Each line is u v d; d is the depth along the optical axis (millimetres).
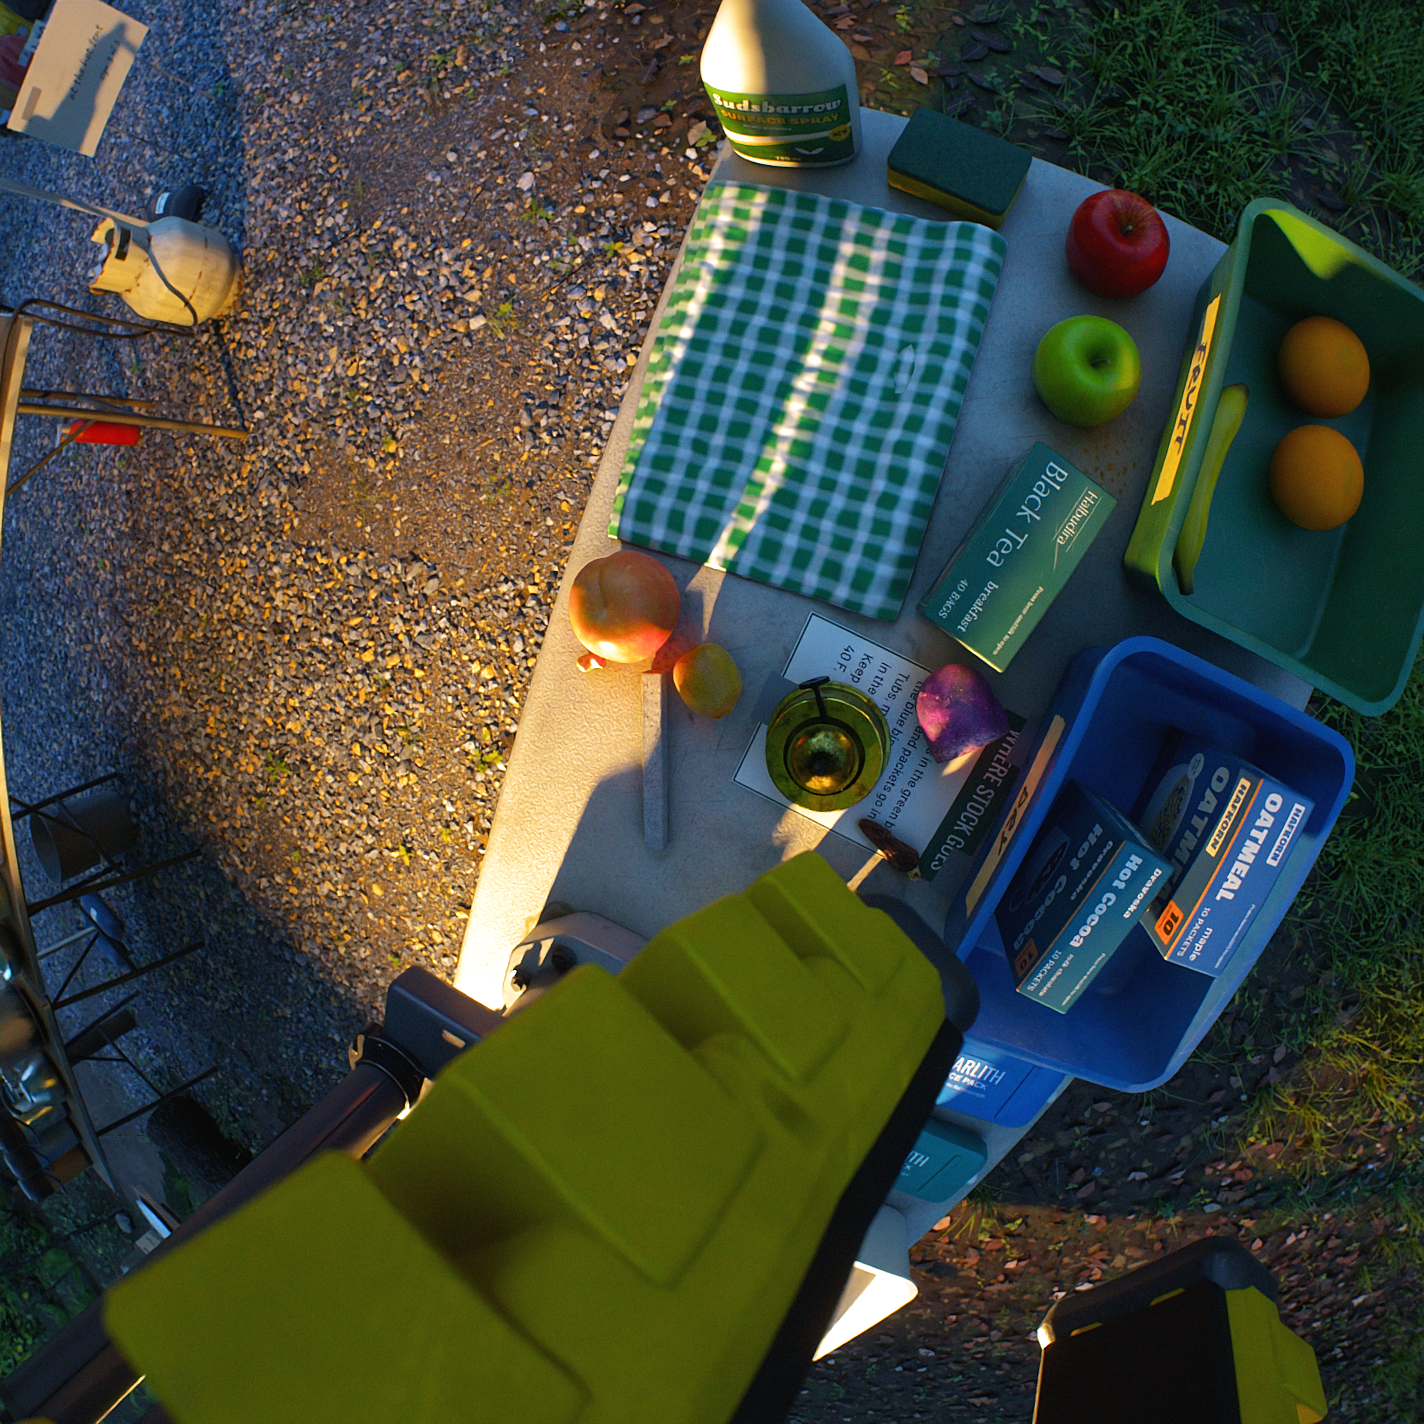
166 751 1905
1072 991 357
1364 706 285
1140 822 416
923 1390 1543
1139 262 314
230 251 1342
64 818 1811
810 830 521
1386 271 219
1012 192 351
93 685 2017
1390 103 567
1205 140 759
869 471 443
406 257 1300
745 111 348
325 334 1396
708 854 551
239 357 1504
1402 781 897
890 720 485
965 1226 1332
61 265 1758
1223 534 381
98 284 1082
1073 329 339
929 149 359
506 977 585
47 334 1849
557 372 1259
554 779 579
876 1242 520
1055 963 357
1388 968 925
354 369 1397
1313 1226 1063
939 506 445
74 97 893
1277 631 380
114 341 1678
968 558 380
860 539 449
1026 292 392
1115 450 399
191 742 1848
